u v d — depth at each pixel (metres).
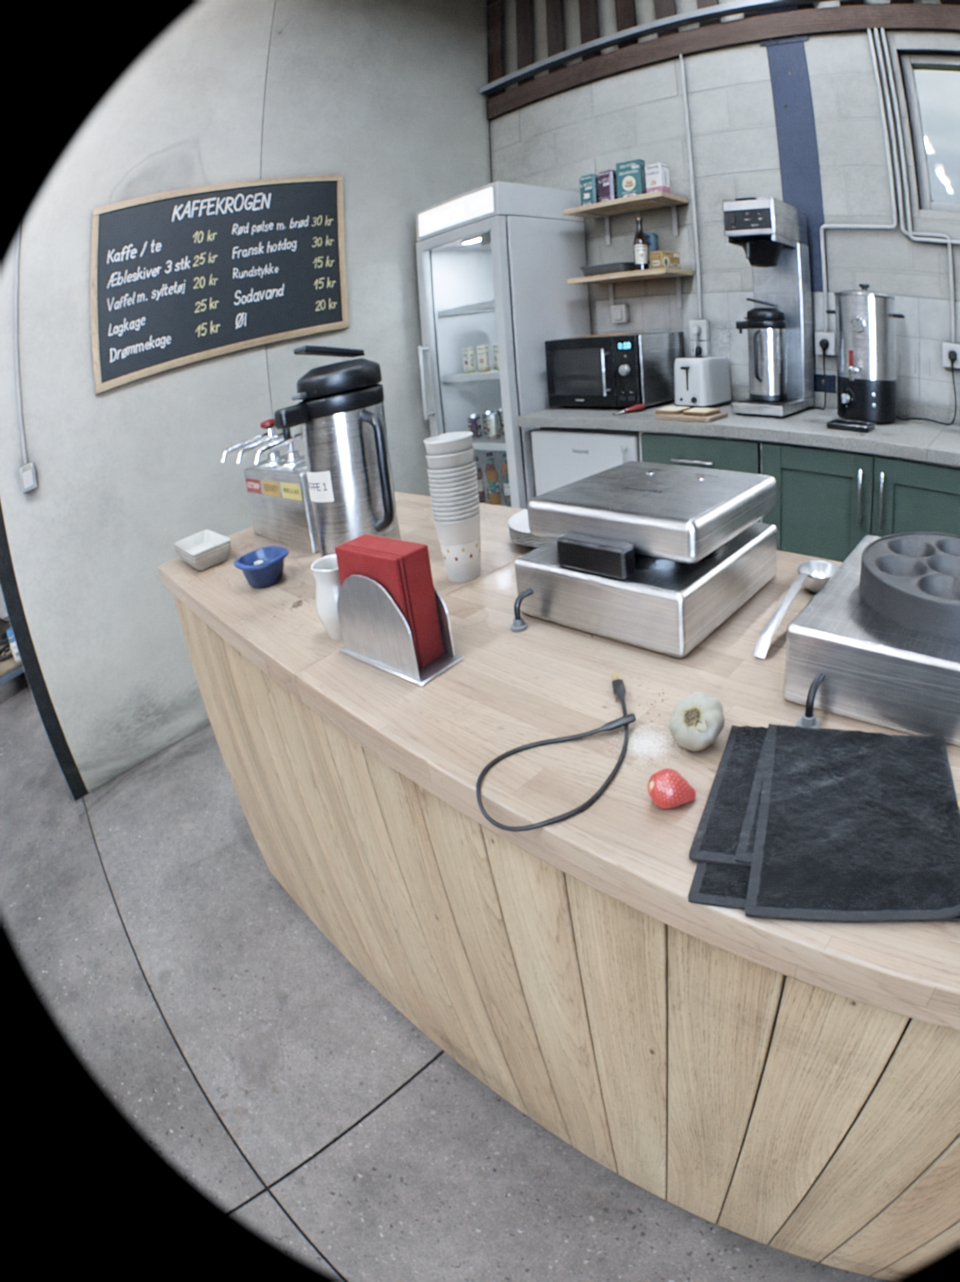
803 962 0.359
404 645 0.680
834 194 2.116
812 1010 0.401
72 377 1.543
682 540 0.682
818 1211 0.515
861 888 0.378
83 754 1.774
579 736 0.576
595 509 0.747
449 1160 0.862
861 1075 0.393
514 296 2.570
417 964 0.912
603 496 0.787
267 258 2.151
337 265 2.453
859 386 2.049
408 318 2.874
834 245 2.204
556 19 2.453
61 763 1.674
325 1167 0.788
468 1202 0.776
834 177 2.085
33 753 1.967
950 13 1.433
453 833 0.630
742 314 2.546
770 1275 0.601
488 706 0.638
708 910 0.395
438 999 0.927
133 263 1.629
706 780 0.514
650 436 2.328
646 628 0.711
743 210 1.995
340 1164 0.805
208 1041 1.002
